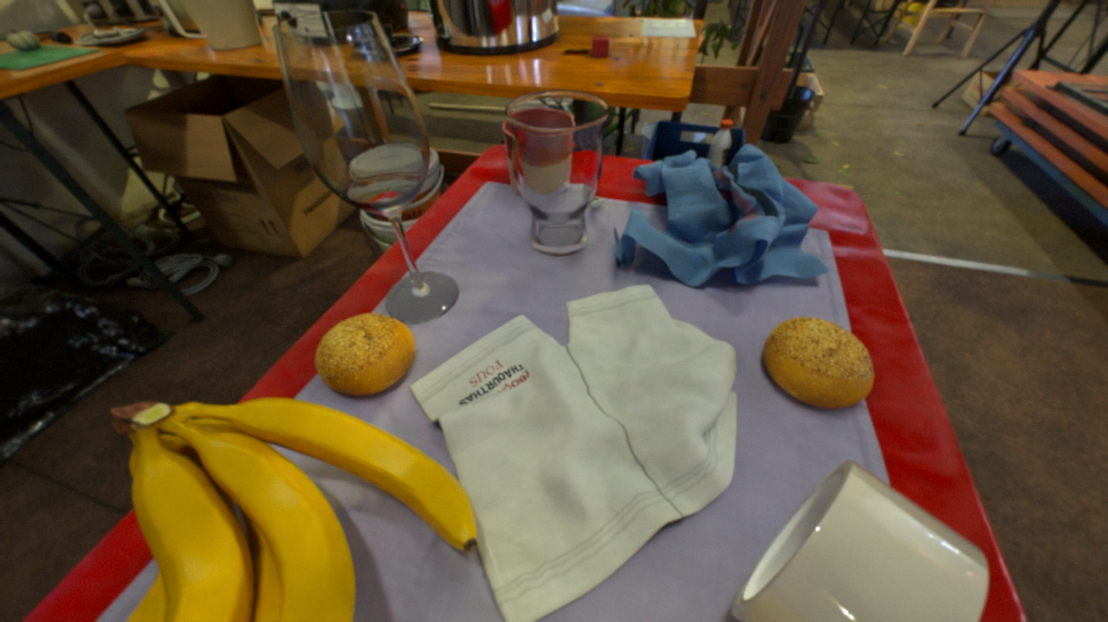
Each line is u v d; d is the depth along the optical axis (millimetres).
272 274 1590
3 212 1467
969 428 1059
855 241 437
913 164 2062
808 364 288
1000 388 1140
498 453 272
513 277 410
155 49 1190
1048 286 1418
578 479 252
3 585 873
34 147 975
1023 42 2088
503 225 477
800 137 2324
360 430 246
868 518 160
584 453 264
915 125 2393
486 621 214
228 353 1313
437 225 482
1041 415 1079
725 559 232
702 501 250
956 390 1139
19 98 1373
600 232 461
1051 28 3841
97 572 237
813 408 297
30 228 1537
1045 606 796
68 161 1599
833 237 443
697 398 289
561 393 287
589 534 238
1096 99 1607
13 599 854
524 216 489
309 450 236
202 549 191
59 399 1174
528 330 352
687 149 1495
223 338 1359
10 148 1455
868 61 3288
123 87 1713
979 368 1188
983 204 1789
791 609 157
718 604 217
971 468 987
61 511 978
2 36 1391
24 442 1109
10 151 1456
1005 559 853
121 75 1700
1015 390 1134
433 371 328
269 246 1655
